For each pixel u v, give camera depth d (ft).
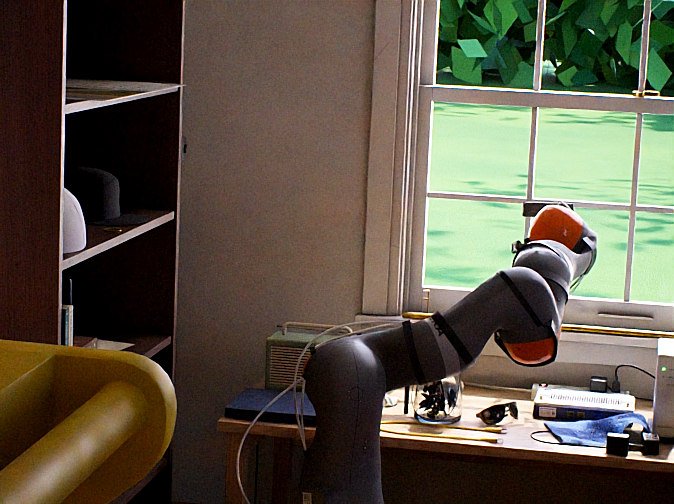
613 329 14.374
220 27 14.711
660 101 14.296
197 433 15.295
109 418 6.773
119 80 12.690
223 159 14.879
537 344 12.086
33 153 10.273
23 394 6.872
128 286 12.998
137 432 7.239
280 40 14.631
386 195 14.599
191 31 14.763
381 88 14.472
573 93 14.470
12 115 10.262
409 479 14.994
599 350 14.470
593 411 13.555
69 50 12.810
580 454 12.641
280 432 13.046
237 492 13.223
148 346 12.588
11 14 10.170
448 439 12.887
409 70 14.449
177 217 12.861
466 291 14.837
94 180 12.024
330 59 14.575
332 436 11.771
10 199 10.343
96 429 6.602
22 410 6.876
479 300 12.001
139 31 12.688
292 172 14.782
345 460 11.826
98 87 11.795
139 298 12.996
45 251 10.351
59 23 10.123
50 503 5.971
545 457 12.693
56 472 6.076
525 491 14.817
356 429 11.744
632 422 12.871
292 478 15.192
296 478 15.185
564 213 13.127
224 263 15.016
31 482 5.870
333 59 14.571
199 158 14.917
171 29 12.641
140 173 12.849
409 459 14.967
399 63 14.435
